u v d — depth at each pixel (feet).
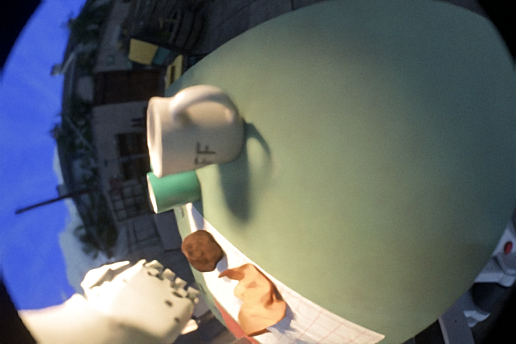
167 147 0.367
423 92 0.170
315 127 0.370
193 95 0.316
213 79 0.647
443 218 0.172
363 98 0.269
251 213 0.629
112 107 8.679
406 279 0.232
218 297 1.475
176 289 0.424
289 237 0.506
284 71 0.390
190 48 5.195
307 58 0.332
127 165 10.897
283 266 0.556
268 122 0.474
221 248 0.893
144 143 11.075
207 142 0.454
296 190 0.452
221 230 0.876
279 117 0.441
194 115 0.414
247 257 0.735
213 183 0.817
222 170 0.723
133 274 0.320
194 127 0.412
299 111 0.391
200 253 0.824
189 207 1.246
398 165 0.246
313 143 0.384
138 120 10.453
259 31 0.406
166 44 2.086
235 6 3.294
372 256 0.307
